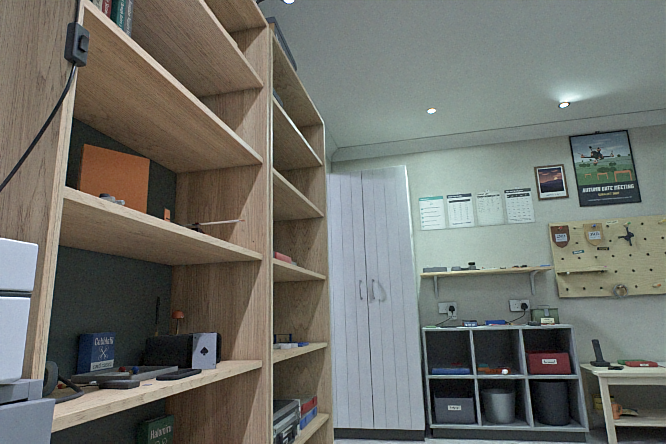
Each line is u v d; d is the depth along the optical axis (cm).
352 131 360.7
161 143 121.1
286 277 193.3
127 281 118.3
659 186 334.9
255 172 139.5
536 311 318.8
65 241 93.1
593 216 341.4
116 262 114.7
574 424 287.0
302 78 278.1
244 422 123.6
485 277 350.8
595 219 340.7
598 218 340.3
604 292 325.2
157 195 134.8
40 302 54.7
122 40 76.4
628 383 272.3
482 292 349.0
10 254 46.1
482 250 355.7
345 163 400.1
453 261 359.3
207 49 124.4
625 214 336.4
